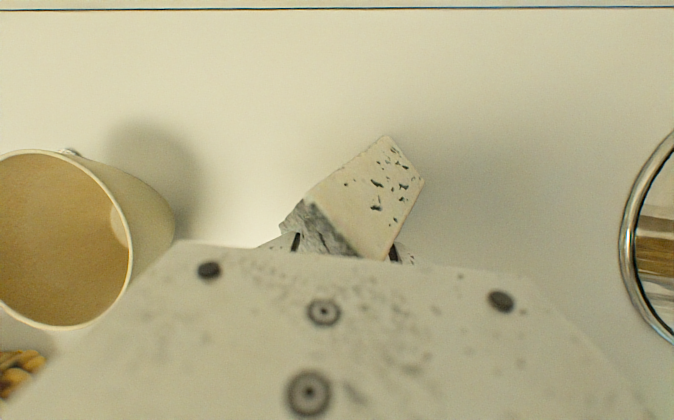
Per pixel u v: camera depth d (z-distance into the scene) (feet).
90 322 0.491
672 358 0.637
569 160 0.594
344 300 0.216
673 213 0.536
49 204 0.590
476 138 0.604
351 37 0.596
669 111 0.563
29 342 0.795
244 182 0.666
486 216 0.627
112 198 0.452
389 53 0.594
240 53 0.622
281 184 0.659
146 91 0.654
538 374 0.174
